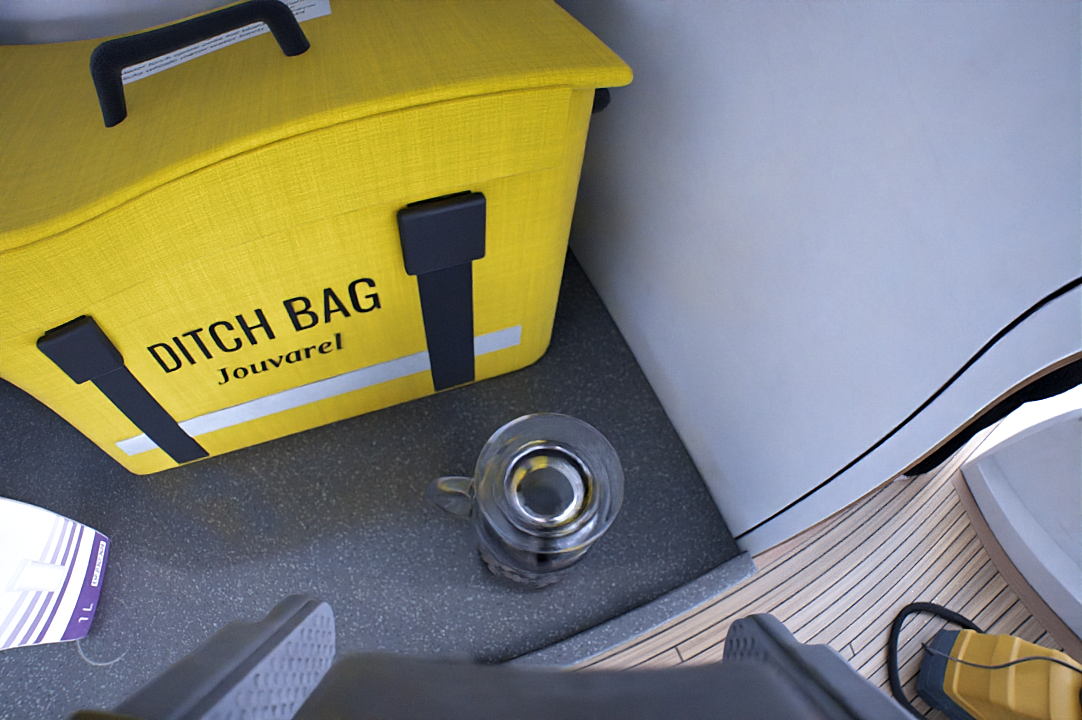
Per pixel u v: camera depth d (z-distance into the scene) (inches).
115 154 7.11
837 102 7.03
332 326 12.07
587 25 13.36
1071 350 4.57
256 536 13.86
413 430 16.01
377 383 14.73
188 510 13.92
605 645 12.62
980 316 5.64
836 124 7.29
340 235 9.90
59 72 8.91
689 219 12.63
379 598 13.39
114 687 10.58
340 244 10.09
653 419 16.73
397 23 9.34
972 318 5.80
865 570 48.66
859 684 2.72
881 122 6.31
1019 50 4.19
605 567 14.29
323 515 14.43
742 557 13.98
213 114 7.57
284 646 3.53
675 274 14.06
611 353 17.86
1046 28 4.00
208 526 13.78
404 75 8.09
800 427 10.89
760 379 11.89
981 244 5.29
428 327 13.37
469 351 15.00
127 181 6.68
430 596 13.56
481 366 16.10
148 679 10.85
